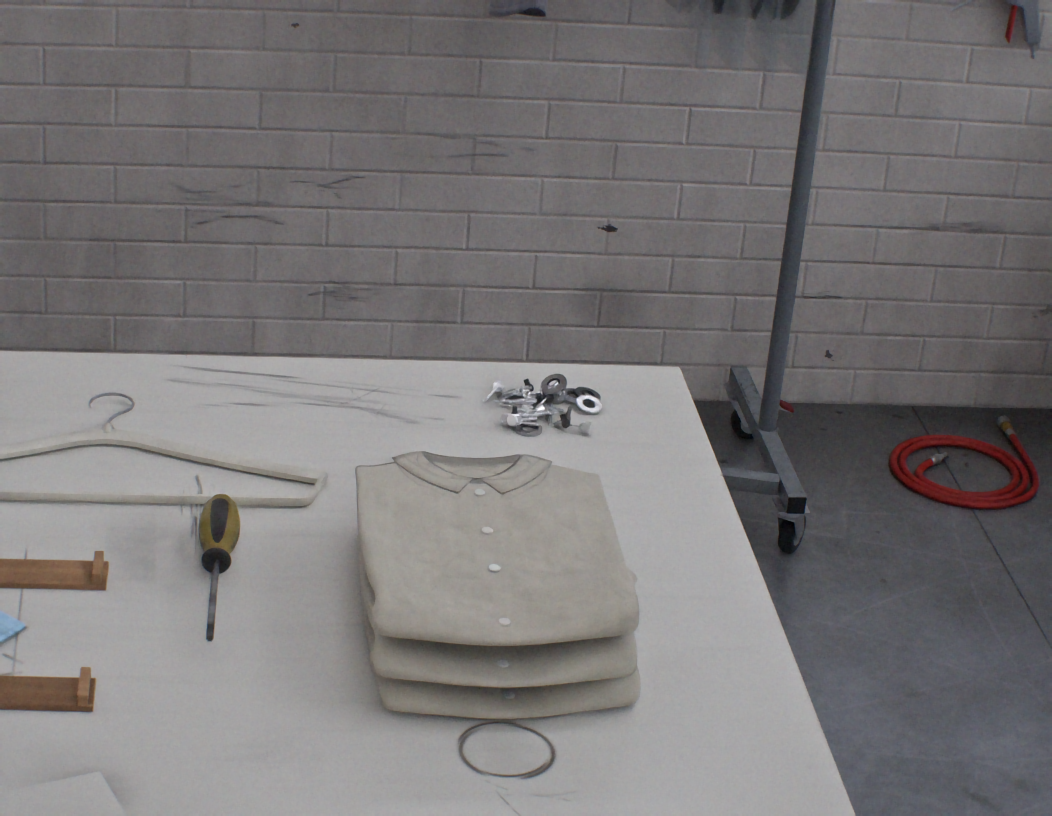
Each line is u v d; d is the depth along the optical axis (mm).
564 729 1669
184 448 2011
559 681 1651
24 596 1777
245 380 2174
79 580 1796
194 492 1960
